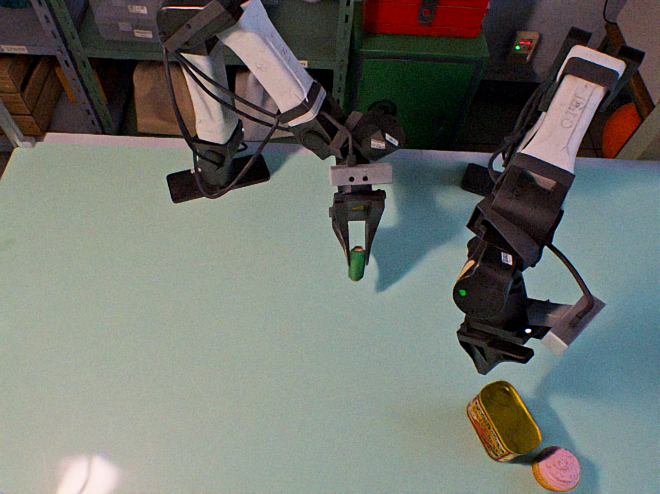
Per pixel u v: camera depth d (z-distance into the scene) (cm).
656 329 91.5
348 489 75.7
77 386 81.8
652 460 79.7
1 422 78.4
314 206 102.4
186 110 186.3
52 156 106.1
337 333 88.5
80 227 97.4
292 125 80.7
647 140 156.9
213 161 91.5
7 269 92.1
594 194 107.2
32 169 104.1
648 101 167.7
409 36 162.4
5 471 74.9
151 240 96.6
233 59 155.2
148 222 98.7
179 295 90.9
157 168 105.7
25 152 106.4
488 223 61.4
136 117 200.1
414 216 102.2
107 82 200.5
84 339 85.9
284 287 92.7
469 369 86.1
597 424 82.3
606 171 110.8
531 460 78.9
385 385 84.1
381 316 90.5
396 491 75.8
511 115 224.2
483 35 164.3
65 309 88.5
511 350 63.3
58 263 93.2
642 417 83.2
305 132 81.4
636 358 88.5
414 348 87.7
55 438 77.6
